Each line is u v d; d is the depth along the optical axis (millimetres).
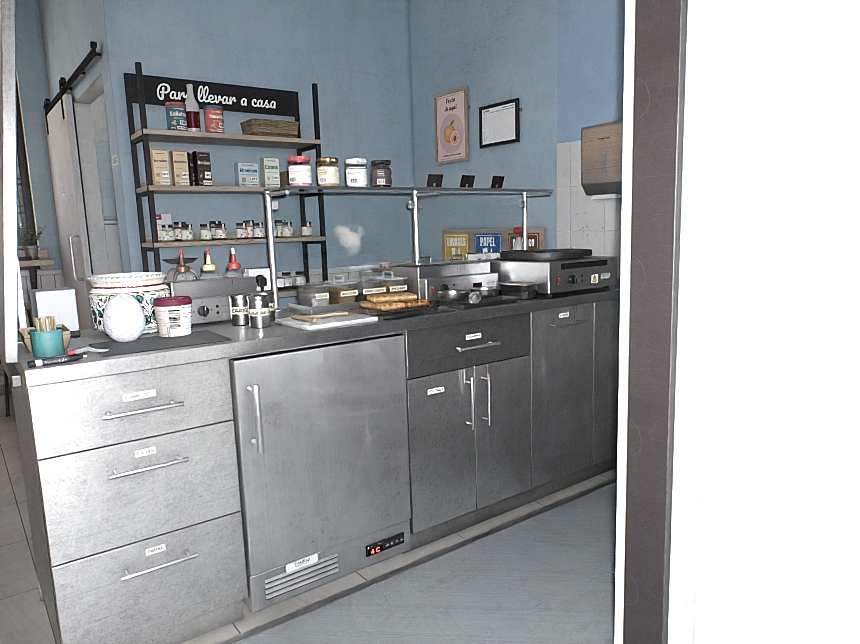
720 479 1113
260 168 3715
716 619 1151
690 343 1095
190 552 1818
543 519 2619
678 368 1119
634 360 1168
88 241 4409
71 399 1592
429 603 2060
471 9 3895
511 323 2501
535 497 2798
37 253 4930
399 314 2173
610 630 1895
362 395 2095
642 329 1146
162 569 1775
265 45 3814
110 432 1655
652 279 1118
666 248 1089
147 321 1968
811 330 965
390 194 4463
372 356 2102
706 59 1015
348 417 2071
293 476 1973
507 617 1974
